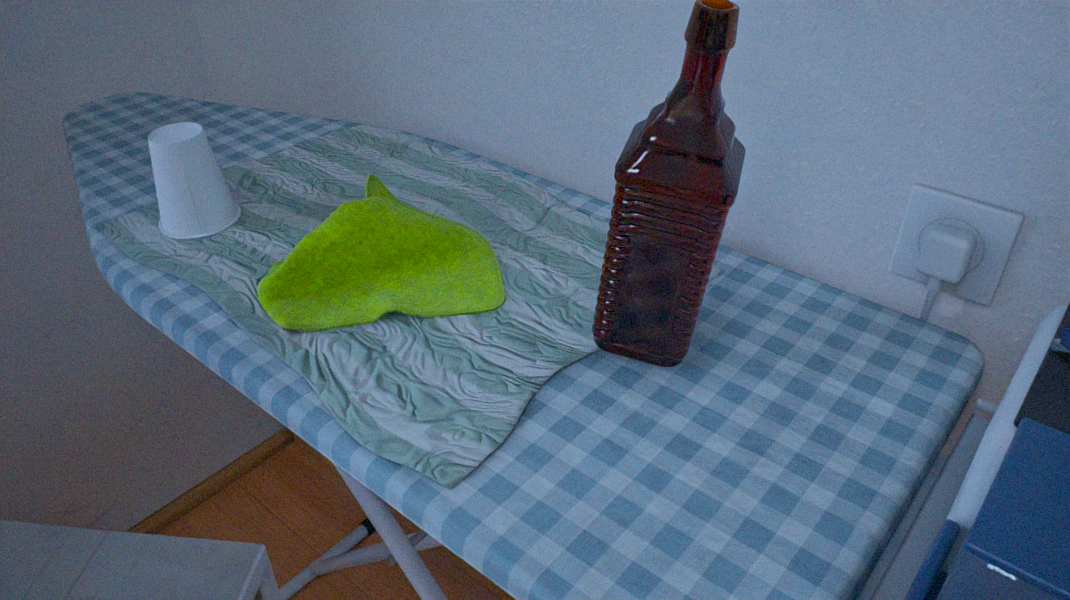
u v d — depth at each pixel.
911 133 0.627
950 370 0.590
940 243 0.617
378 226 0.681
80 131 0.973
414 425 0.546
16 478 1.319
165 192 0.737
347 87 1.087
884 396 0.567
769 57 0.676
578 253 0.727
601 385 0.580
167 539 0.430
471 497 0.495
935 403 0.561
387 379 0.586
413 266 0.700
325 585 1.479
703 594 0.437
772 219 0.745
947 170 0.621
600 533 0.472
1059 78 0.543
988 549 0.320
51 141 1.169
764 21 0.665
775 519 0.479
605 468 0.514
